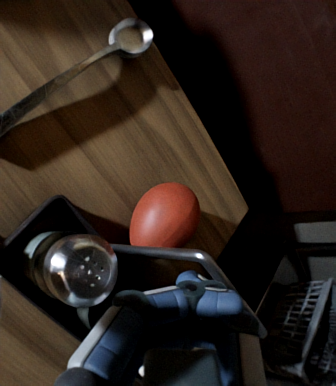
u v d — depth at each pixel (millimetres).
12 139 200
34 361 195
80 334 218
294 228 907
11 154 199
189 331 121
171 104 314
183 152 319
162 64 310
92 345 81
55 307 208
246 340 100
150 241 227
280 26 468
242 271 1264
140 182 277
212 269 148
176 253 159
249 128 666
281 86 549
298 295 778
